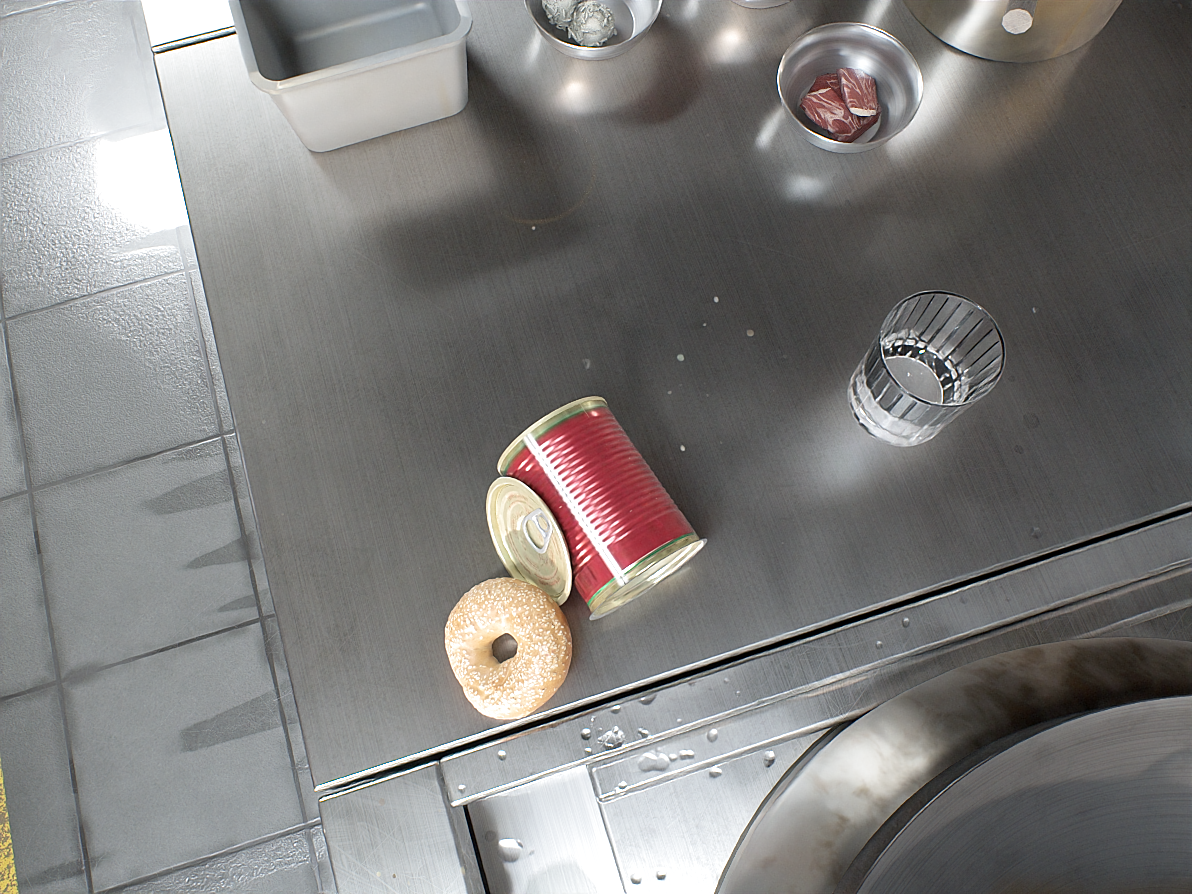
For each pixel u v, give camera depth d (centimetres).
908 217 76.1
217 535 150.2
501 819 70.6
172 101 79.2
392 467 70.2
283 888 135.7
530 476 62.6
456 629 64.0
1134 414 71.4
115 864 136.6
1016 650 62.5
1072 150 77.9
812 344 73.0
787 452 70.5
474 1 82.1
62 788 139.5
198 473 153.1
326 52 80.1
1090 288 74.3
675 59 80.4
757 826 66.9
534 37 81.0
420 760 66.6
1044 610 67.4
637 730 64.9
